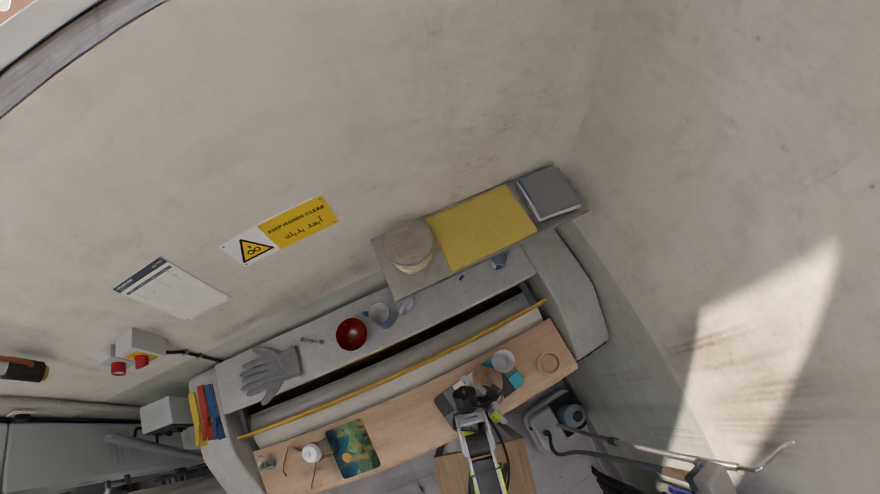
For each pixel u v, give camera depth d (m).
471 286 1.132
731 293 0.554
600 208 0.951
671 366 0.853
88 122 0.214
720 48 0.356
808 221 0.324
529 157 0.893
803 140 0.287
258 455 0.901
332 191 0.634
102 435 0.765
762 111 0.340
